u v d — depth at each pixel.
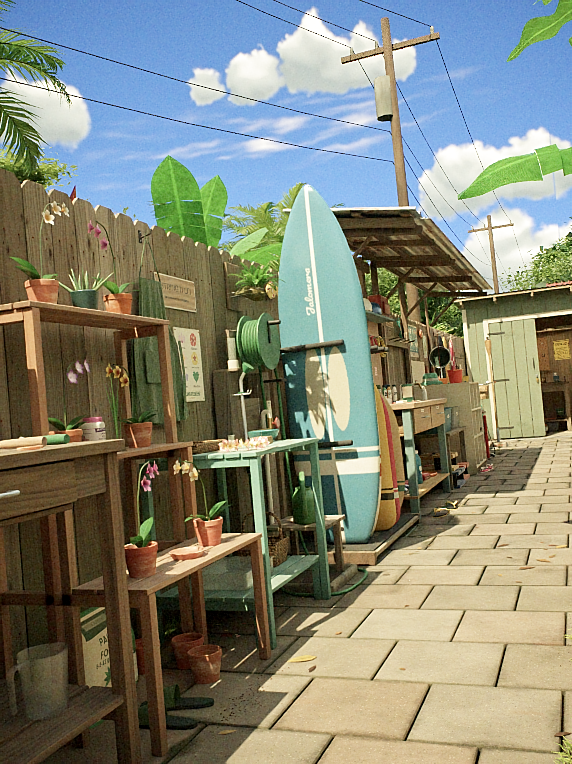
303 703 2.290
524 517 5.135
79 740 2.107
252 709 2.278
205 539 2.573
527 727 2.001
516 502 5.821
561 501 5.679
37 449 1.635
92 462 1.816
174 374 3.294
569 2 1.532
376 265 7.007
